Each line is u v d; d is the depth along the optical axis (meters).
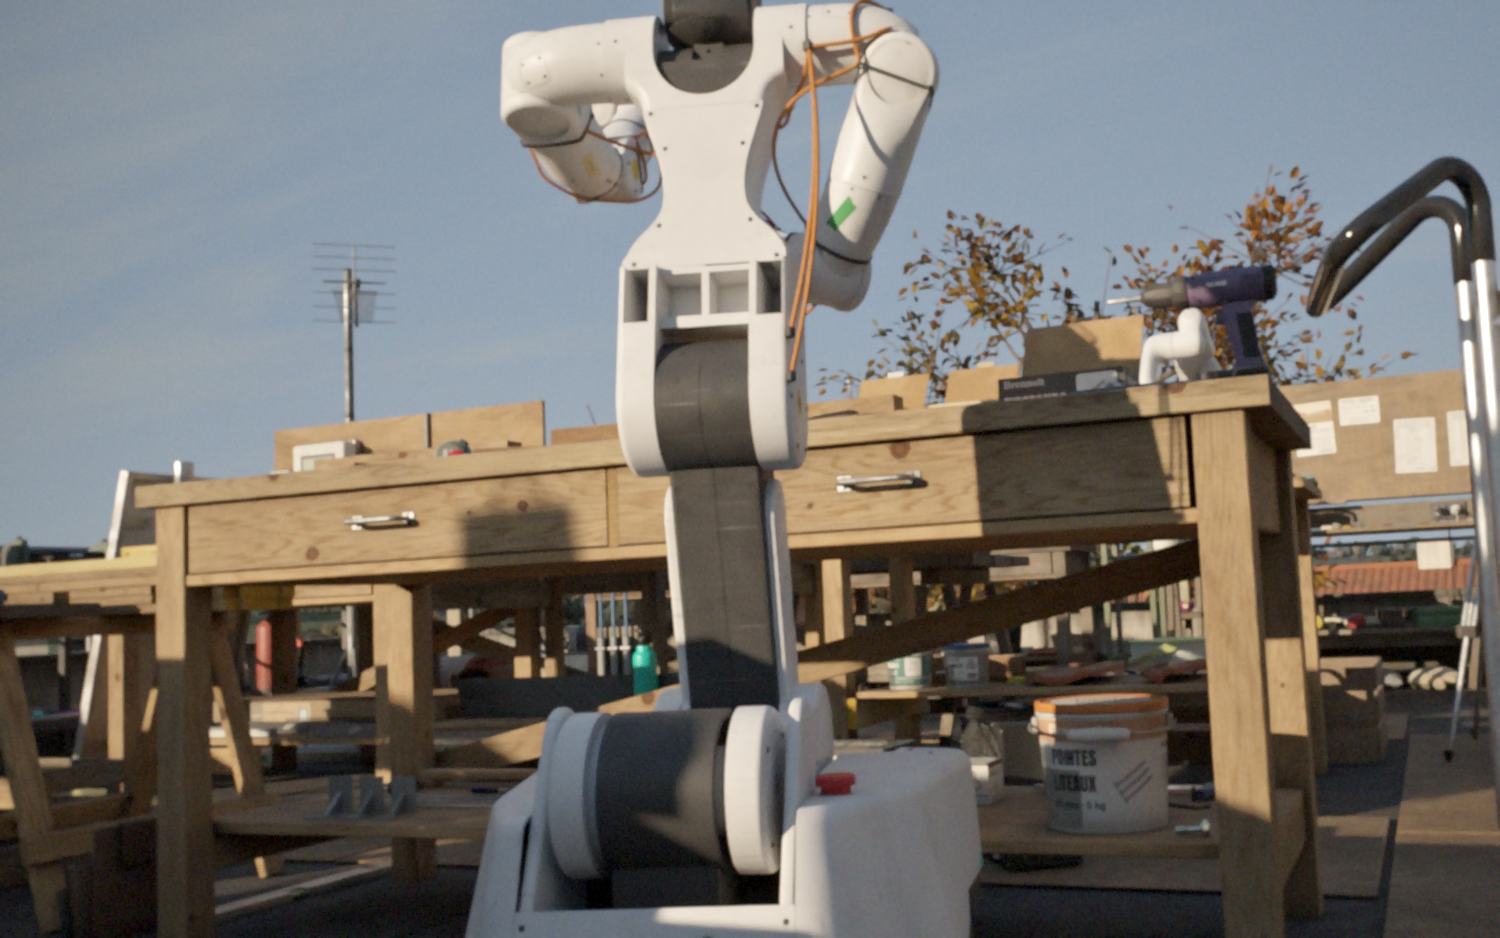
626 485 2.202
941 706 6.639
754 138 1.625
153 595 3.014
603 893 1.606
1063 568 7.696
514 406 5.316
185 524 2.553
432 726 3.137
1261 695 1.818
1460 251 1.713
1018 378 2.368
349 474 2.392
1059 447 1.941
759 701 1.624
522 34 1.725
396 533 2.367
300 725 4.915
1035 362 2.533
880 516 2.036
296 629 5.680
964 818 1.597
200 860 2.530
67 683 6.887
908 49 1.633
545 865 1.279
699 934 1.212
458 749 3.116
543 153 1.811
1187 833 1.981
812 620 4.761
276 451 5.750
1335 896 2.486
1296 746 2.378
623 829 1.247
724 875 1.291
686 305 1.638
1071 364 2.500
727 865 1.288
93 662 5.017
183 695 2.524
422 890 2.952
